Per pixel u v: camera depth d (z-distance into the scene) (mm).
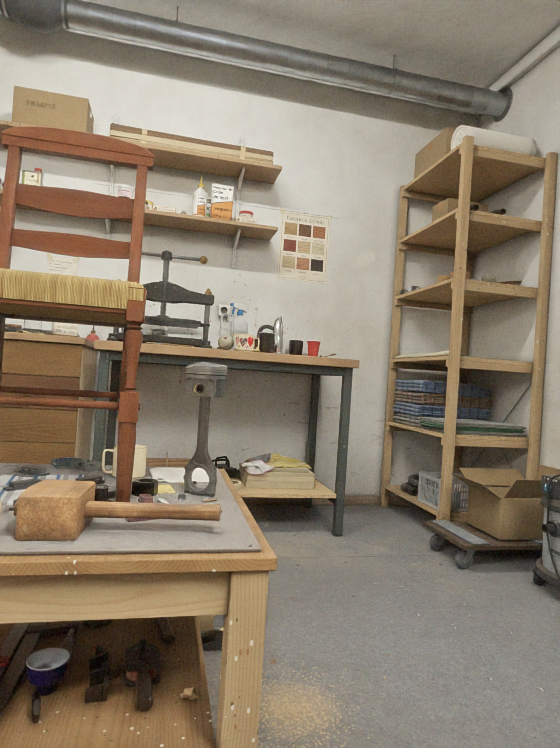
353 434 3047
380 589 1813
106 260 2723
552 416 2446
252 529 931
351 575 1927
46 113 2444
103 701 911
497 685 1266
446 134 2687
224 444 2872
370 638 1459
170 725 862
